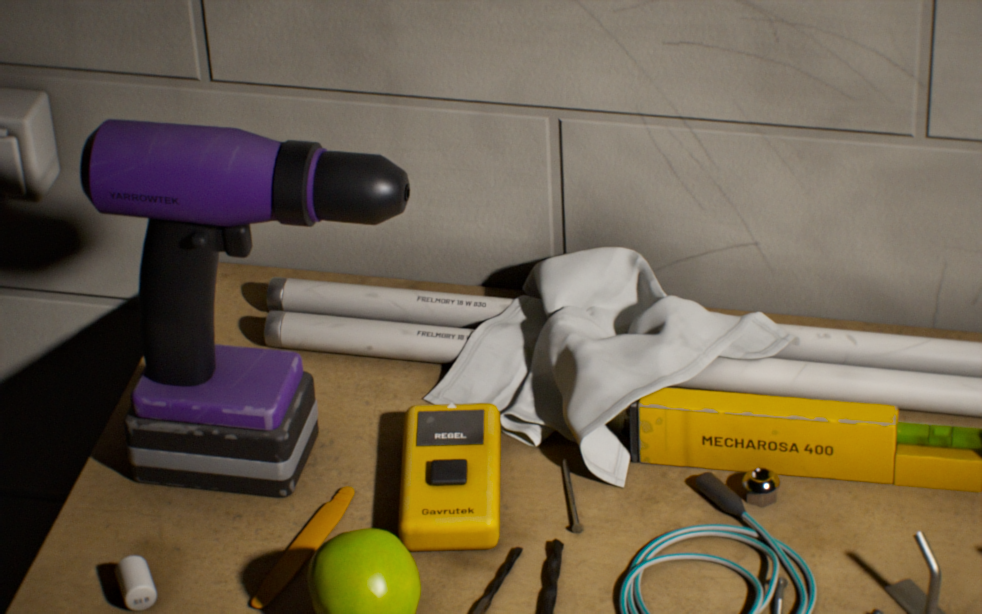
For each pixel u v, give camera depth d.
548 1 1.912
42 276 2.151
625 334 1.916
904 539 1.814
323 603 1.728
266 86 2.003
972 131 1.899
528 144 1.983
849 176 1.941
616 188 1.989
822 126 1.922
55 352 2.193
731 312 2.020
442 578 1.803
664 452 1.877
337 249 2.074
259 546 1.837
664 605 1.773
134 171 1.756
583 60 1.933
